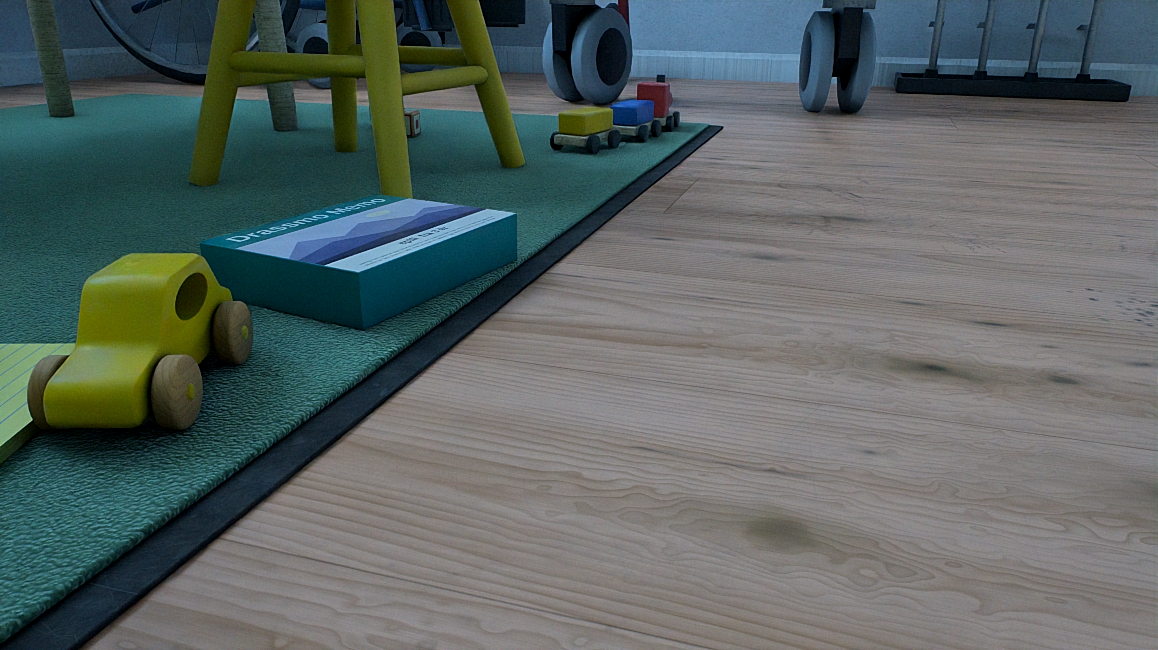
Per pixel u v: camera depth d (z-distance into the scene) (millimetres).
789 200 882
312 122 1339
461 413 416
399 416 412
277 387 423
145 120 1337
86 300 378
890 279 630
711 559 309
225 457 358
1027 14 2039
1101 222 807
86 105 1514
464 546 315
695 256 681
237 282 535
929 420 415
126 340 375
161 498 328
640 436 396
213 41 842
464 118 1408
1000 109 1703
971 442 395
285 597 287
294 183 893
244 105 1542
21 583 280
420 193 855
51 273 593
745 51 2260
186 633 270
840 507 342
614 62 1672
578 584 295
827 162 1099
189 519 324
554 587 293
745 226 776
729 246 711
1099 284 625
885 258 682
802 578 300
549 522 330
